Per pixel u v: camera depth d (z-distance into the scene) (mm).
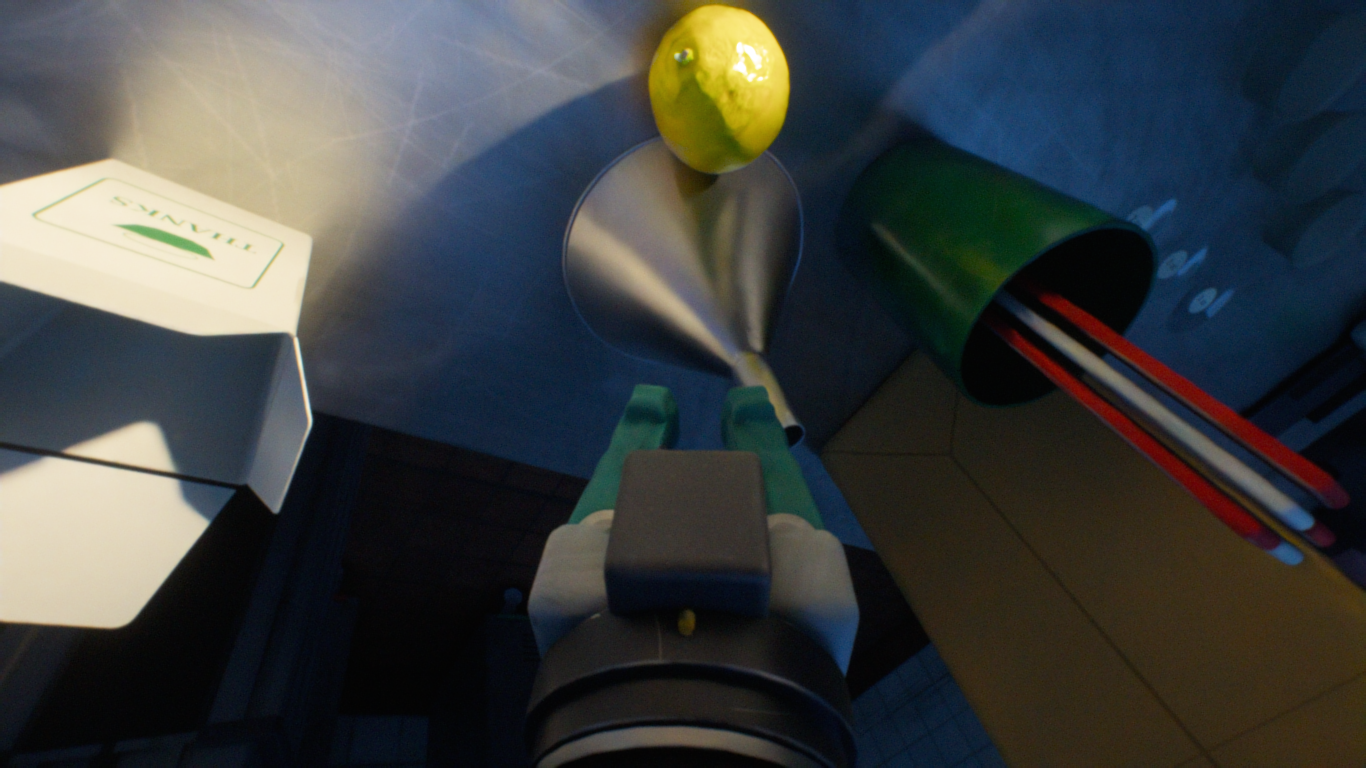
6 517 203
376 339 323
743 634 105
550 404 384
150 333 267
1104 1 308
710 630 104
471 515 1659
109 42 220
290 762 509
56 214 195
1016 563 336
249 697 480
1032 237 237
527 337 347
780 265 294
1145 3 315
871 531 420
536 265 320
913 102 316
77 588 207
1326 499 167
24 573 201
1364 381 633
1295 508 165
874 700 2944
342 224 281
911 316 290
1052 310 240
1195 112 368
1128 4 312
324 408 342
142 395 247
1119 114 355
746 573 103
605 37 260
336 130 256
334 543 655
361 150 264
